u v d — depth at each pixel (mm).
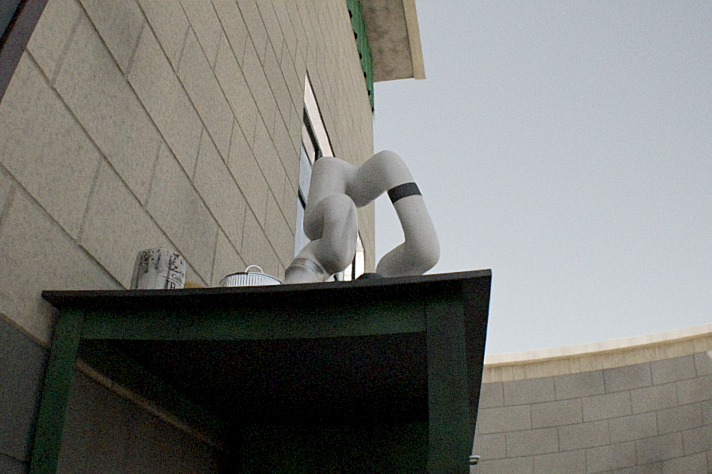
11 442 778
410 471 1350
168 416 1295
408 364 1054
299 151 2849
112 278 1154
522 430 4016
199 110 1684
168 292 858
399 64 6702
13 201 876
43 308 919
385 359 1034
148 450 1179
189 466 1356
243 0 2182
